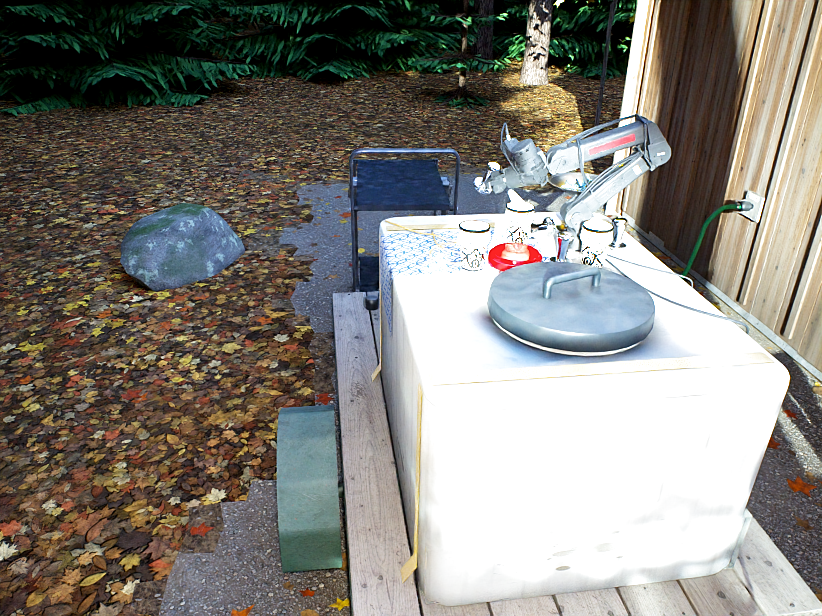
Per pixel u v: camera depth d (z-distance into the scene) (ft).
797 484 8.049
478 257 5.378
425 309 4.838
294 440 6.178
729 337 4.532
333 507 5.946
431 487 4.120
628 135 5.392
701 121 12.977
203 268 13.210
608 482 4.190
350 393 6.878
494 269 5.496
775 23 10.728
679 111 13.852
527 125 27.213
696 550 4.644
